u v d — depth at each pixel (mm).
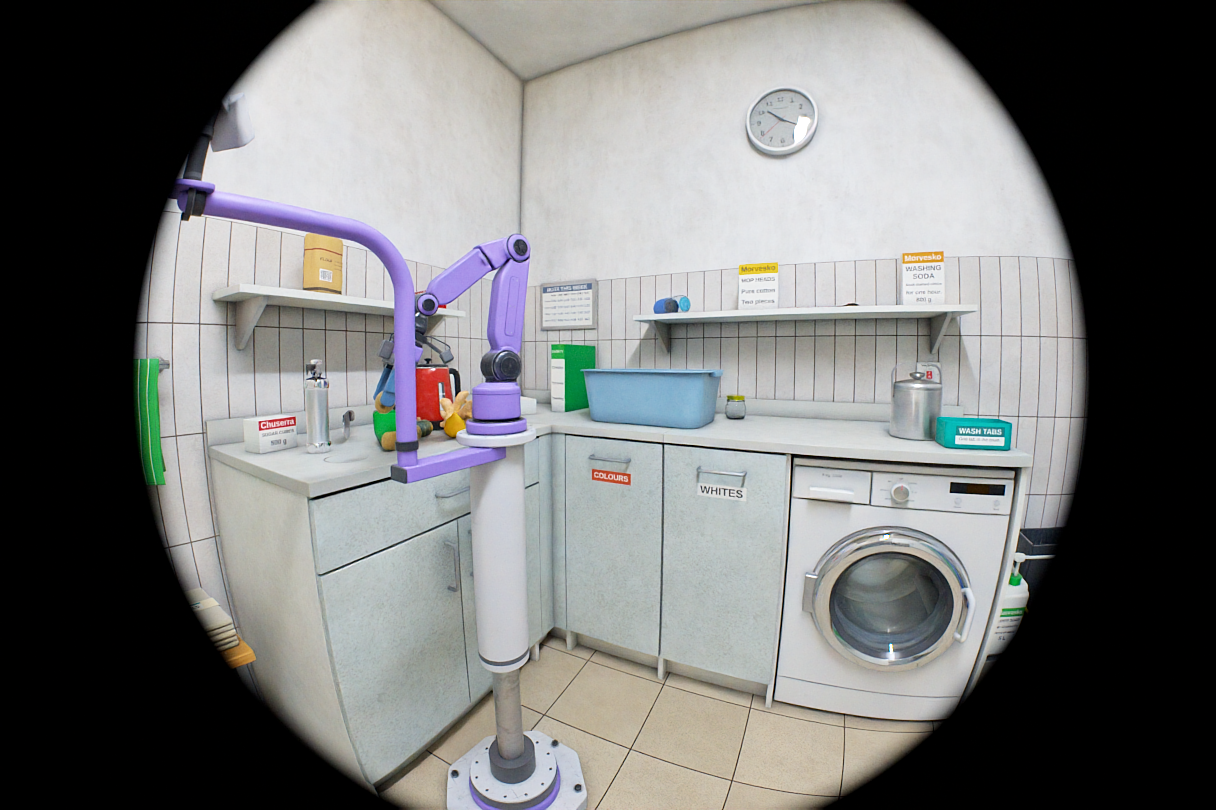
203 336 993
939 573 1015
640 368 2009
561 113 2149
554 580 1547
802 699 1208
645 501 1374
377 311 1415
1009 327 1361
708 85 1810
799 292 1692
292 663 867
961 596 976
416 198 1651
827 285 1644
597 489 1450
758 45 1701
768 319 1699
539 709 1246
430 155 1700
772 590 1206
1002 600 941
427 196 1701
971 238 1406
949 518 1031
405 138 1577
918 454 1026
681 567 1328
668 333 1936
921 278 1370
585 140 2093
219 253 1017
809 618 1198
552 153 2181
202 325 989
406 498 959
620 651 1514
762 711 1219
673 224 1913
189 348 959
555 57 2044
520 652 870
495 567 838
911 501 1071
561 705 1267
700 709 1245
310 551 767
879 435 1269
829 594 1136
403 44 1512
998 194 1346
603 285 2078
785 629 1229
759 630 1224
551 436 1527
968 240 1411
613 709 1253
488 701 1269
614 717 1219
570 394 1900
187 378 956
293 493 783
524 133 2256
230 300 1037
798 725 1144
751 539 1229
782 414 1727
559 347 1864
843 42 1547
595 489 1454
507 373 975
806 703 1203
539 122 2211
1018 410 1356
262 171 1104
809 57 1614
